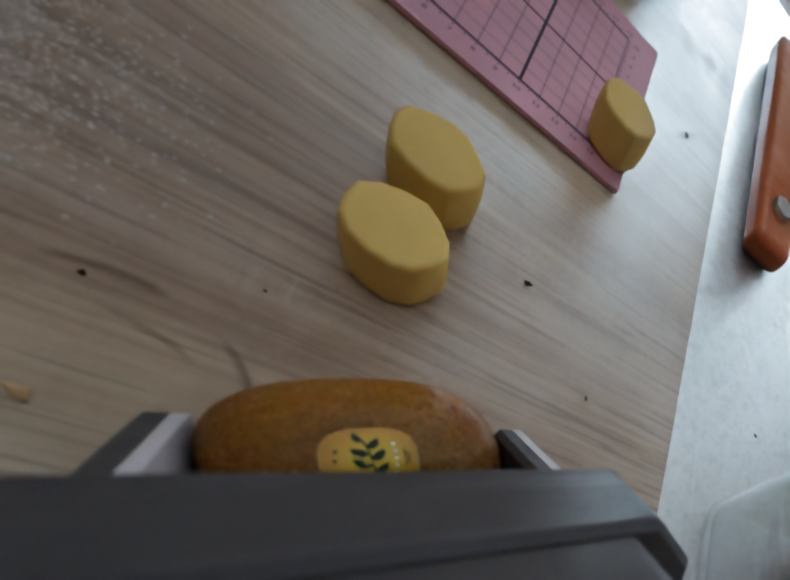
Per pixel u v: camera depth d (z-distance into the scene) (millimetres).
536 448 131
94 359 104
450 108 174
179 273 116
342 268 140
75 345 103
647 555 78
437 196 147
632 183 232
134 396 107
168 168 118
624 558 74
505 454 132
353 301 141
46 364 100
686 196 259
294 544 52
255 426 90
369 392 104
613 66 234
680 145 264
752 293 286
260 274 127
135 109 116
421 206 138
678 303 239
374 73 157
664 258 238
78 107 110
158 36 122
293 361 128
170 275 115
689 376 234
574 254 200
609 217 217
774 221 281
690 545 214
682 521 213
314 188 139
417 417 107
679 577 101
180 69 124
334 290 138
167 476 55
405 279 136
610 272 212
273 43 139
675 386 226
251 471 90
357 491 64
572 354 190
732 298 271
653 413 213
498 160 183
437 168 144
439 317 157
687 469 221
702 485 226
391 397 106
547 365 181
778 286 308
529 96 195
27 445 96
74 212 106
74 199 107
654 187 243
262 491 58
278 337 127
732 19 332
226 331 120
